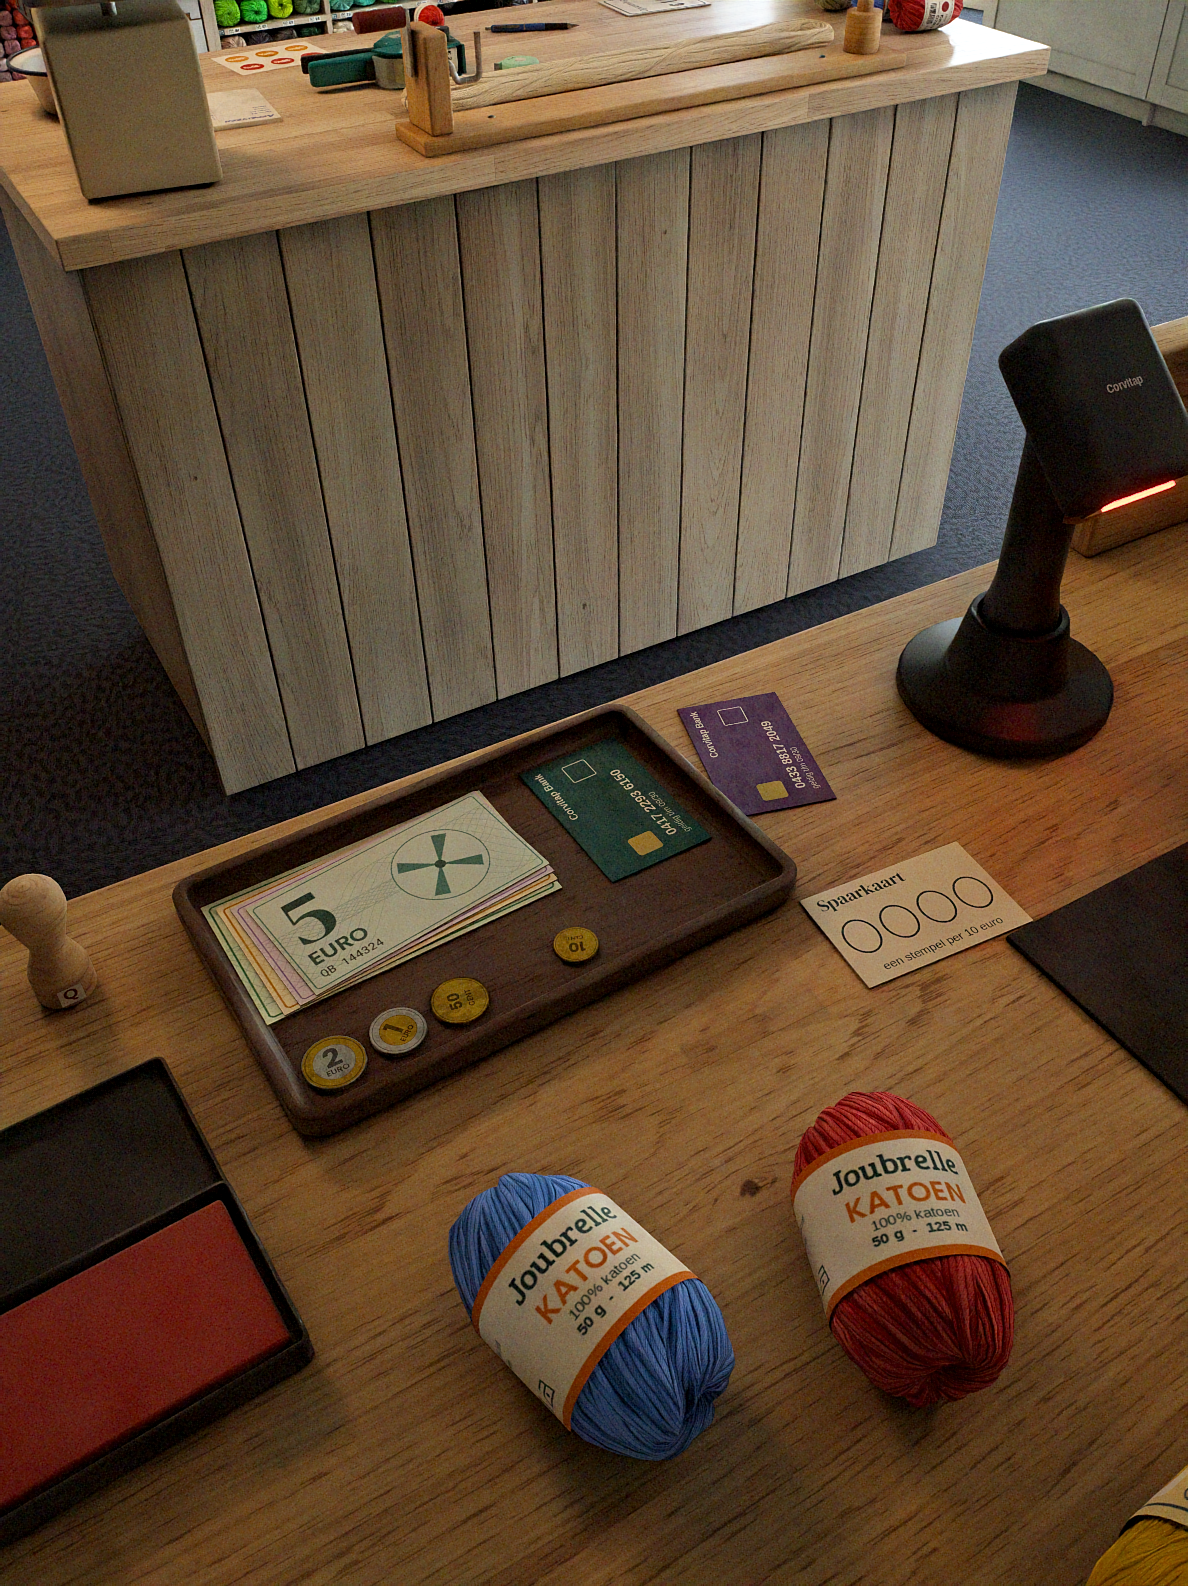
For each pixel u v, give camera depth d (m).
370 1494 0.414
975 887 0.598
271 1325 0.440
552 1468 0.418
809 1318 0.453
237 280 1.556
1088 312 0.566
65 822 1.988
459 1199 0.488
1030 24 4.593
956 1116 0.511
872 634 0.743
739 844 0.613
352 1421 0.430
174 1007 0.556
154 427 1.609
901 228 1.997
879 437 2.234
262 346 1.617
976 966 0.566
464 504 1.898
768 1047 0.536
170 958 0.576
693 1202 0.486
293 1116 0.499
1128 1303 0.455
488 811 0.629
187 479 1.669
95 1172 0.496
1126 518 0.789
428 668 2.042
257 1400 0.436
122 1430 0.415
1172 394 0.571
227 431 1.658
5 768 2.081
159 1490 0.416
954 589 0.774
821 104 1.770
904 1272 0.406
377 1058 0.529
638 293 1.836
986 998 0.553
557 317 1.795
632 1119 0.512
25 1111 0.520
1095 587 0.773
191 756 2.095
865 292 2.035
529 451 1.900
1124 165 4.074
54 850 1.945
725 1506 0.409
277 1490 0.415
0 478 2.758
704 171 1.776
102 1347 0.435
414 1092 0.520
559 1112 0.515
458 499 1.888
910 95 1.831
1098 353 0.562
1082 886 0.599
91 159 1.458
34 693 2.221
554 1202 0.423
